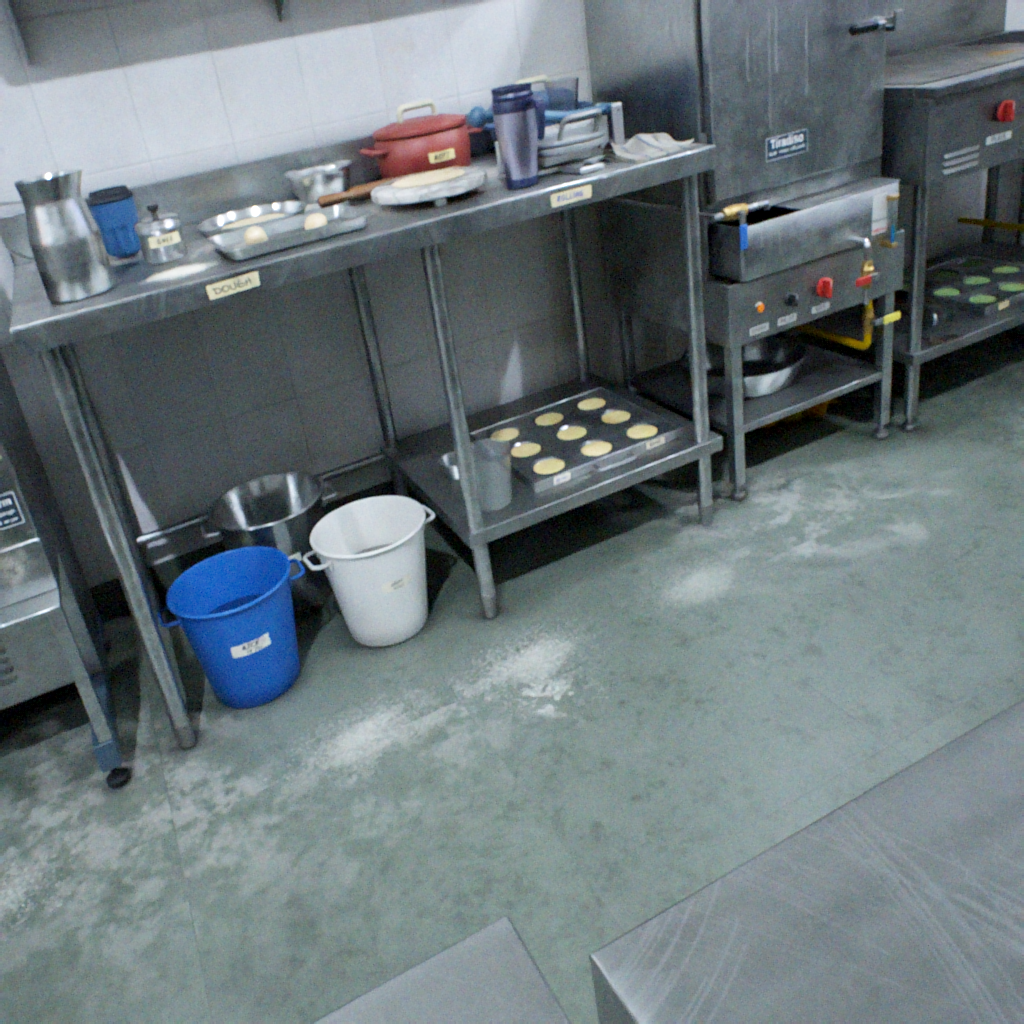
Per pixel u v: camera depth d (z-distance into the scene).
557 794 1.682
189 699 2.110
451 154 2.195
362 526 2.271
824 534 2.290
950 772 0.420
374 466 2.673
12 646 1.950
